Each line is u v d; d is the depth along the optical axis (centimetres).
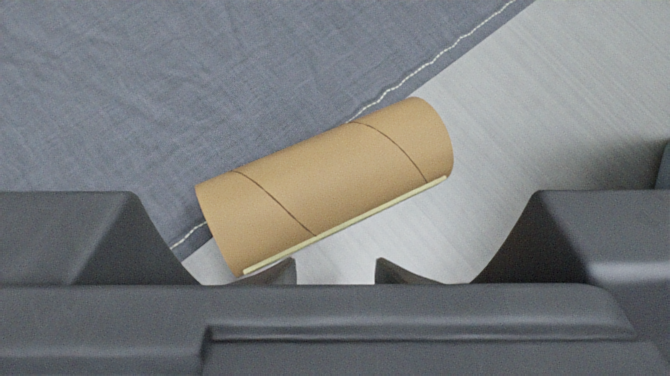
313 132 21.2
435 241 20.4
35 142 19.7
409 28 23.6
